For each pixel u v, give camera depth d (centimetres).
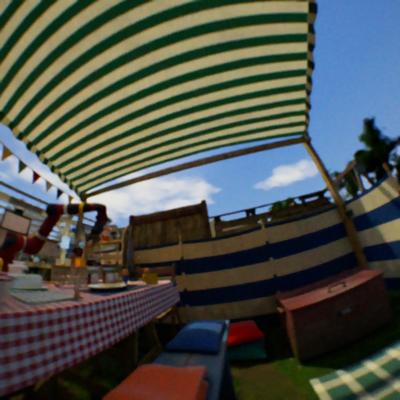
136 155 171.4
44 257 367.4
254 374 56.8
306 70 100.2
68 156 149.9
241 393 44.0
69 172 175.1
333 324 58.5
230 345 78.8
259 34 76.4
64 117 106.7
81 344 21.9
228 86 112.8
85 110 107.6
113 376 55.3
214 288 140.8
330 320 60.3
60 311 22.1
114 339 31.0
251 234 155.3
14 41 41.0
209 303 134.2
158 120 134.7
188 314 129.9
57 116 103.5
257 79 108.7
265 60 94.1
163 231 194.7
